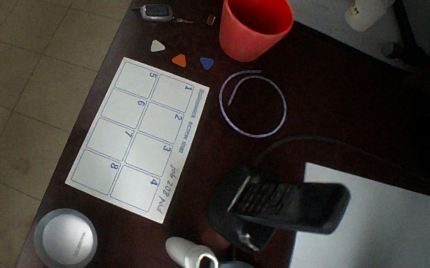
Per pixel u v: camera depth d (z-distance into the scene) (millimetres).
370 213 350
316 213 209
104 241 360
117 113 421
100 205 377
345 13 491
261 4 418
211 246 354
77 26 1390
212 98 429
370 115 413
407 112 413
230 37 405
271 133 403
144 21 481
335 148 395
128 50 460
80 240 353
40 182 1127
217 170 390
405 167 377
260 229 310
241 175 358
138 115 420
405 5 508
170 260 350
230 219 331
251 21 456
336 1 507
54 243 352
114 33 1370
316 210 211
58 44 1354
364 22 452
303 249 340
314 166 382
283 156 394
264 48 393
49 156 1165
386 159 384
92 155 400
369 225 344
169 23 479
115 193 381
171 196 378
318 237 344
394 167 375
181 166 392
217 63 450
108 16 1408
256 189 320
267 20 428
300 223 219
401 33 465
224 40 430
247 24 465
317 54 457
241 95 430
